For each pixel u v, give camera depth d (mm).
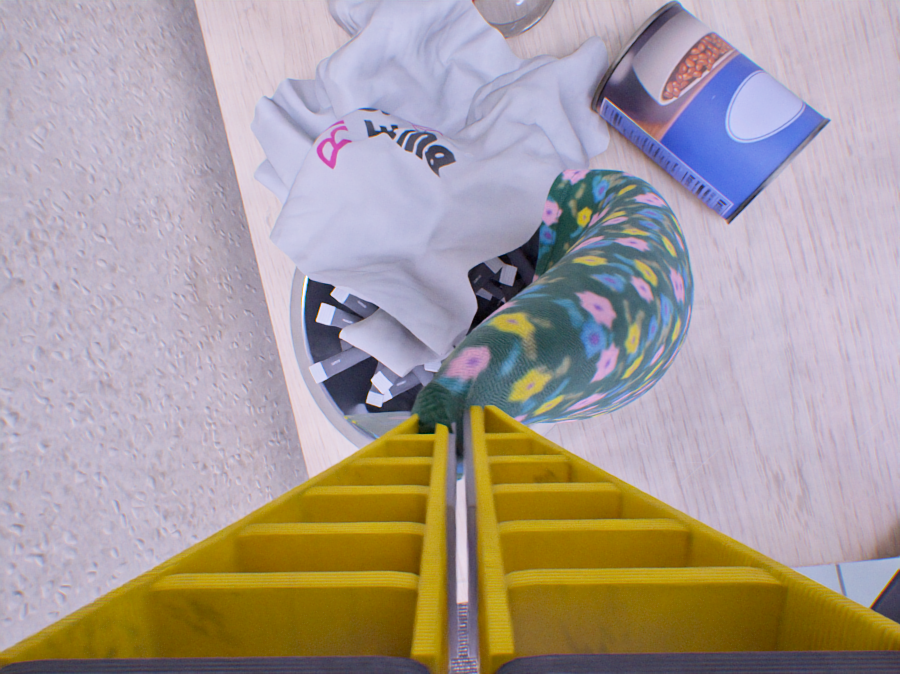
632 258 209
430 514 64
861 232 408
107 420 398
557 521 63
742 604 52
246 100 534
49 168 400
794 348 424
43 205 390
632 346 180
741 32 420
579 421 470
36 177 390
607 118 409
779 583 52
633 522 62
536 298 153
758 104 356
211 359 500
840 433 419
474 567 71
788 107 356
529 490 71
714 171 371
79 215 413
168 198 495
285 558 62
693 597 52
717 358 439
